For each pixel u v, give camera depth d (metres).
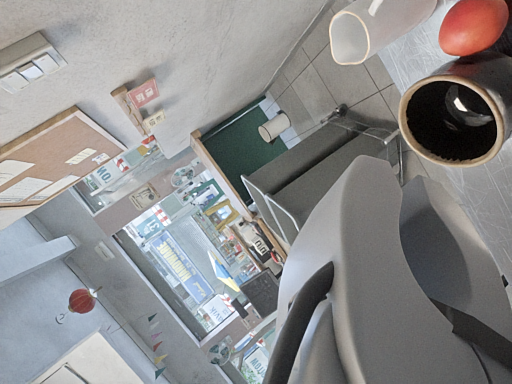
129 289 4.587
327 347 0.092
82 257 4.415
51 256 3.422
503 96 0.265
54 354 2.815
